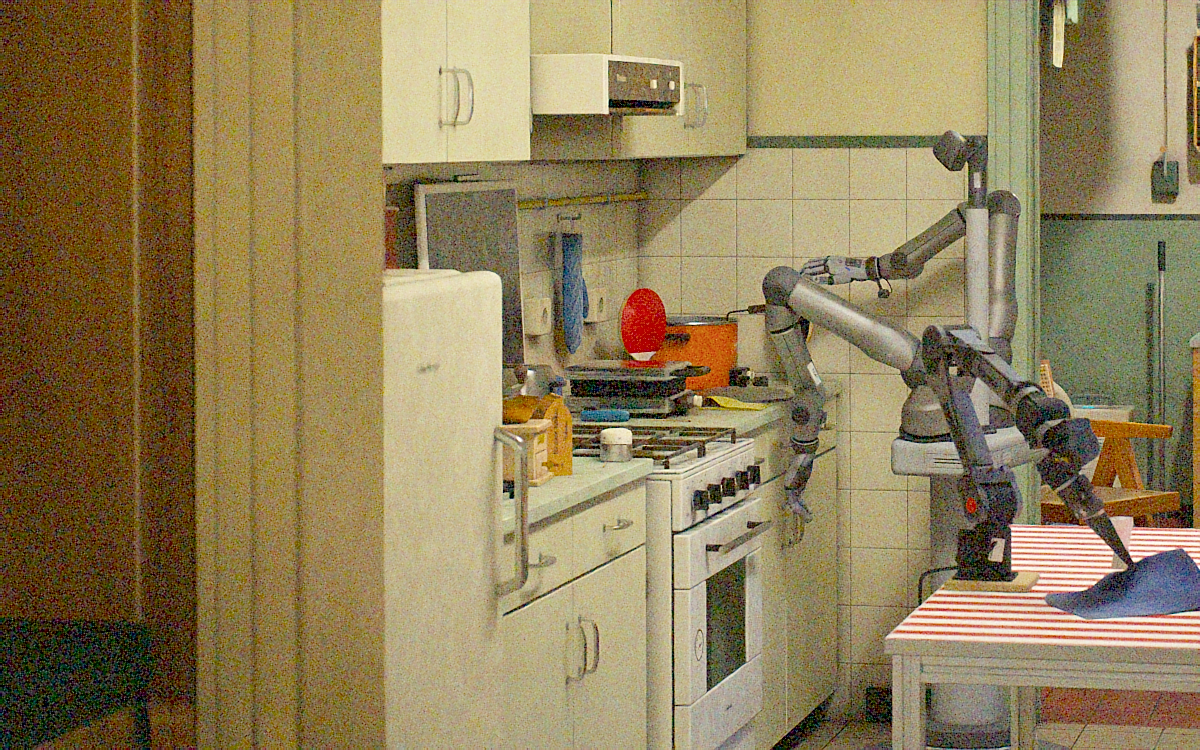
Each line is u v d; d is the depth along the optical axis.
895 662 4.196
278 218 2.693
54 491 2.757
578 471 5.358
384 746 2.897
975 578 4.646
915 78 7.255
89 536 2.750
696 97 6.732
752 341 7.351
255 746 2.703
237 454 2.698
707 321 7.264
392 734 4.105
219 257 2.700
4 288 2.766
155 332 2.733
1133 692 7.664
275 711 2.699
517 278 6.224
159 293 2.732
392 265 5.550
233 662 2.701
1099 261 10.715
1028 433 4.537
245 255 2.694
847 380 7.299
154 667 2.737
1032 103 7.238
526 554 4.539
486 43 5.361
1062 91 10.738
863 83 7.283
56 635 2.614
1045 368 8.966
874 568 7.289
